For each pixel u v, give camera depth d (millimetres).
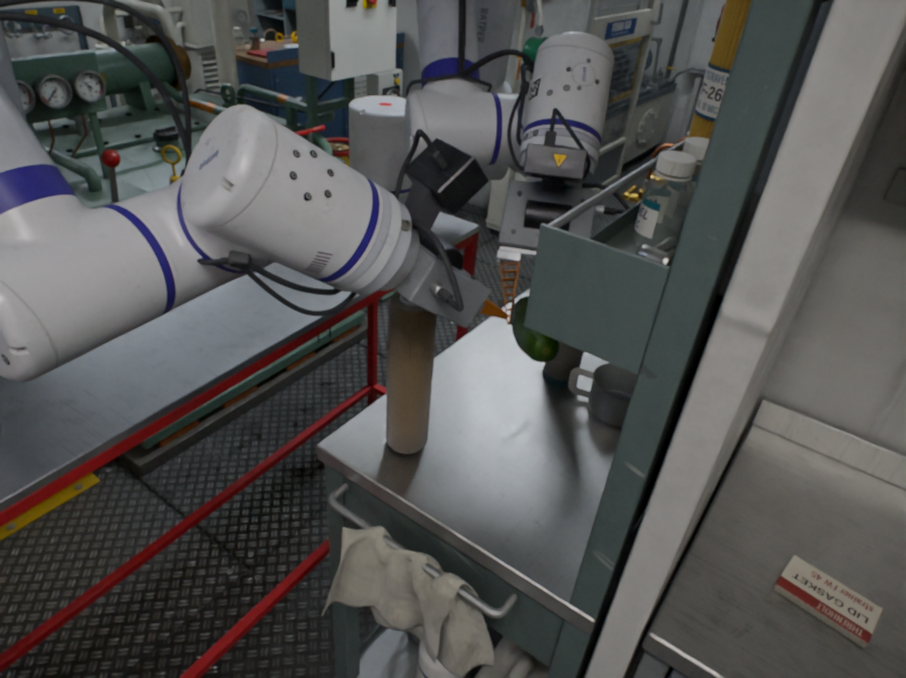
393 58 2244
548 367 1073
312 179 479
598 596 702
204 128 2245
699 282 482
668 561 620
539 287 572
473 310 618
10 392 946
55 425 896
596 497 875
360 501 930
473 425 980
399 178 602
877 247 794
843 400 898
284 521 1844
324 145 2266
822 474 902
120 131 2114
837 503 857
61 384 969
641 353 538
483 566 802
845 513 843
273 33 6586
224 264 514
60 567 1670
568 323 570
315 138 2273
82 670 1457
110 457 897
